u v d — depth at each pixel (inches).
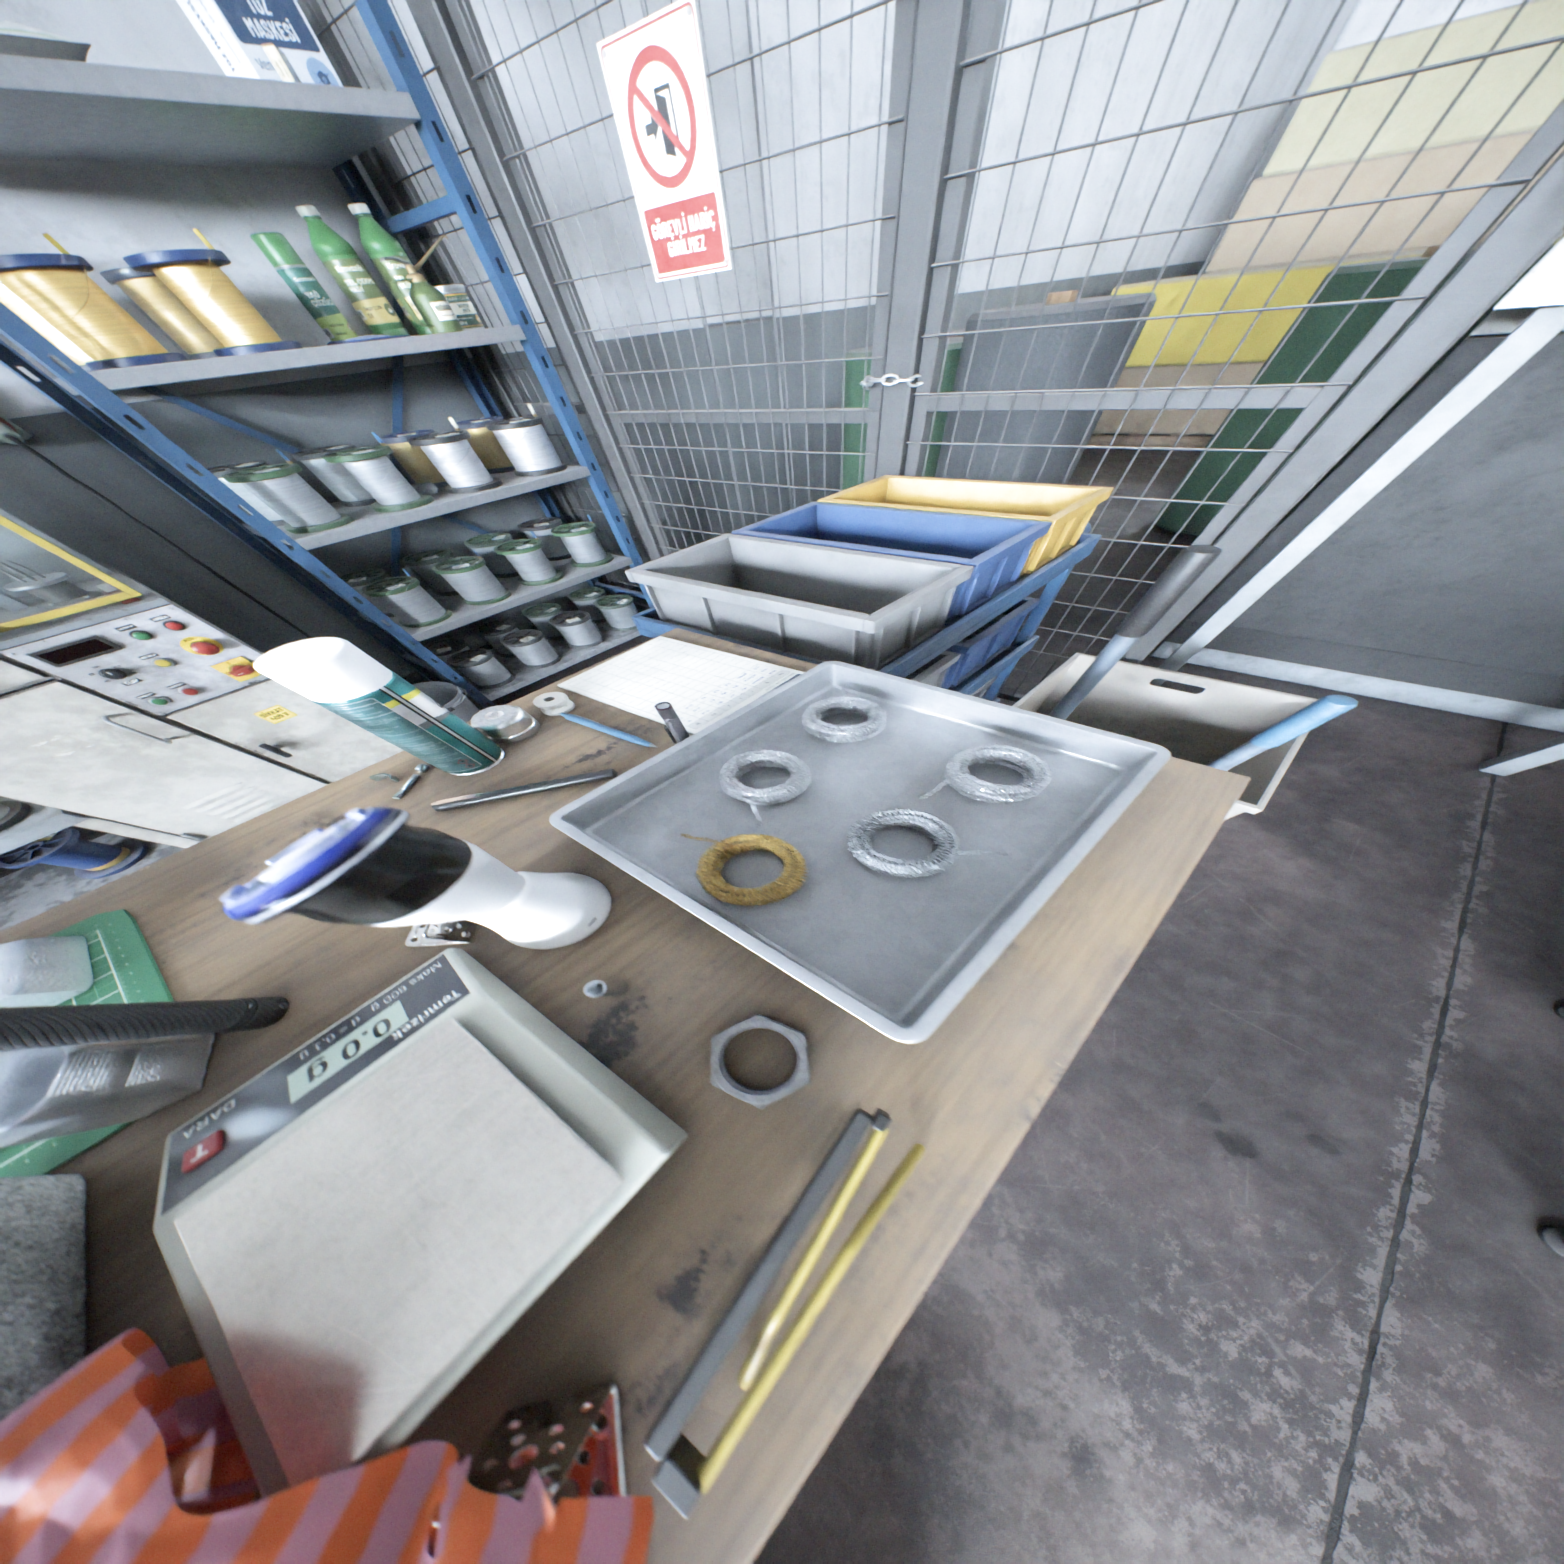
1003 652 43.51
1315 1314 25.43
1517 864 42.16
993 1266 27.69
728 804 15.62
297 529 45.97
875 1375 25.26
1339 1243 27.15
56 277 30.30
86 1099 9.12
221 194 39.09
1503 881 41.19
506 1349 7.66
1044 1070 9.71
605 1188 7.72
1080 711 53.22
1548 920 38.59
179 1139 9.47
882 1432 23.97
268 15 31.33
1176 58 93.32
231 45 31.58
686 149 30.79
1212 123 112.90
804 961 11.65
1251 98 116.14
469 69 33.23
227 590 55.13
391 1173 8.11
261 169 39.50
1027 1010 10.53
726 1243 8.31
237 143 34.50
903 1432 23.92
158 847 51.72
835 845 14.06
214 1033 11.77
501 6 41.73
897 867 12.21
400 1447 7.06
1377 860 43.59
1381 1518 21.22
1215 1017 35.75
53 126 29.47
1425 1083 31.90
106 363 33.55
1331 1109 31.37
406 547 63.79
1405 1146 29.79
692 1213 8.62
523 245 41.34
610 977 11.90
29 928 14.62
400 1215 7.70
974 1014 10.57
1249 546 33.78
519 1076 9.27
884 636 23.19
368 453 44.79
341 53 36.81
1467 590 44.59
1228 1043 34.50
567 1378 7.39
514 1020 10.08
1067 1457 23.01
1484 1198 27.91
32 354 30.80
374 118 33.32
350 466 46.01
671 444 78.37
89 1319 8.33
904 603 21.30
